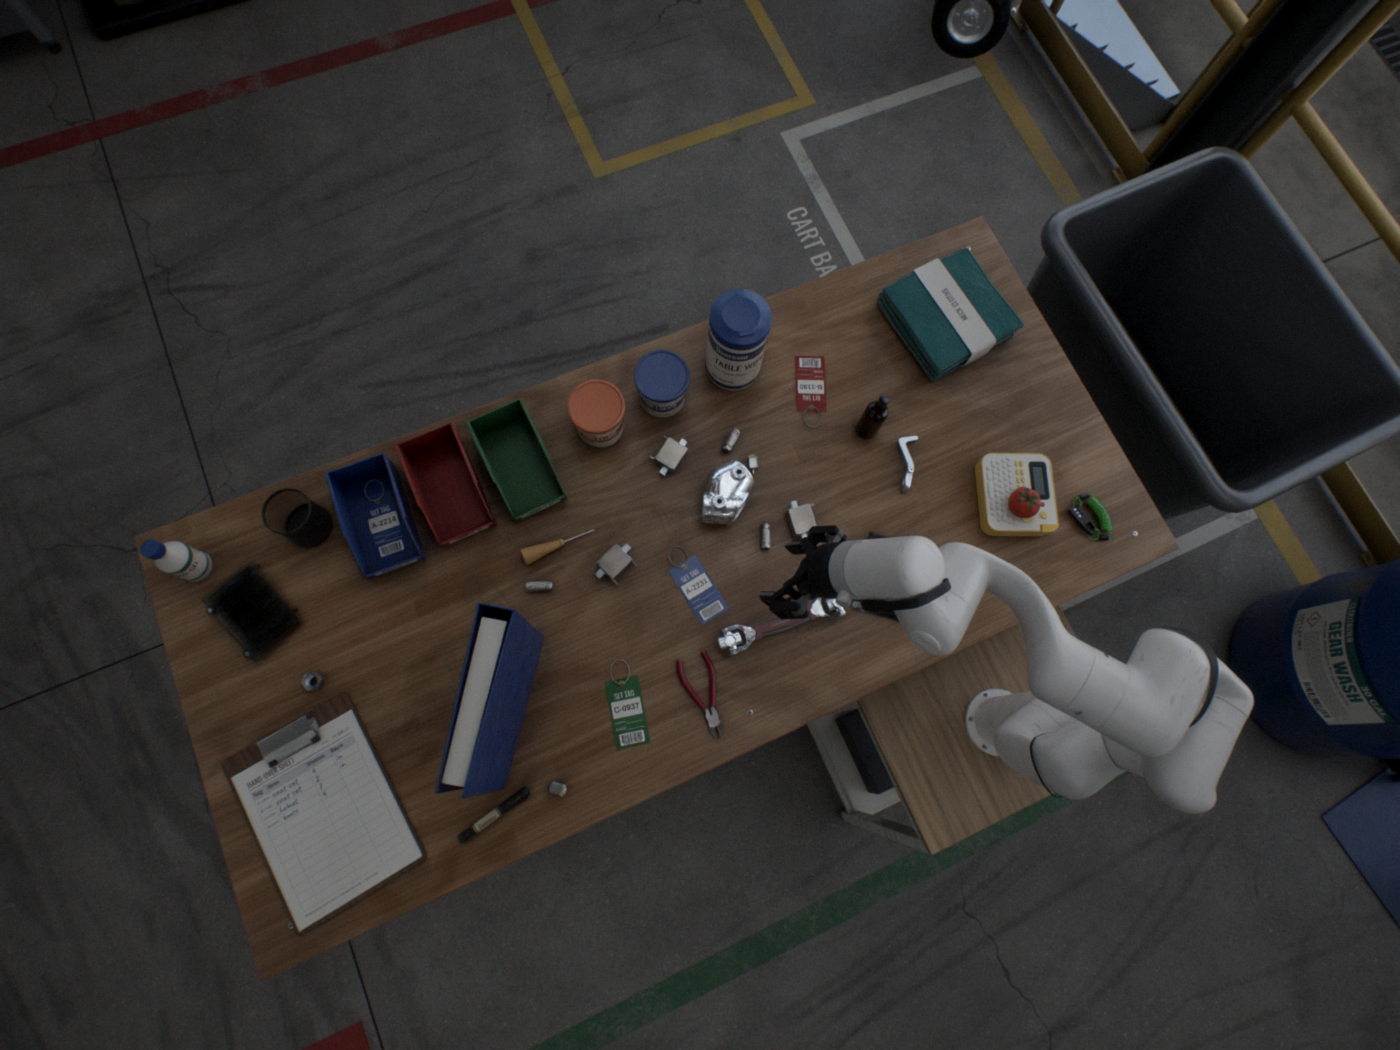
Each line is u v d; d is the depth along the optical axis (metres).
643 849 2.170
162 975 2.033
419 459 1.517
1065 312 2.011
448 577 1.467
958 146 2.815
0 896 2.059
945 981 2.126
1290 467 1.821
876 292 1.666
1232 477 2.297
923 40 2.927
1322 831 2.278
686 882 2.154
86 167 2.611
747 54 2.869
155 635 2.245
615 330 2.562
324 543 1.471
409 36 2.810
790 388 1.600
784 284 2.637
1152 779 0.976
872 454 1.573
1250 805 2.286
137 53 2.733
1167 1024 2.128
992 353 1.644
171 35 2.759
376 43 2.795
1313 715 2.110
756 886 2.161
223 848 1.331
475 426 1.494
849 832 2.209
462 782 1.107
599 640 1.452
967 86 2.884
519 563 1.480
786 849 2.189
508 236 2.628
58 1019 1.996
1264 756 2.324
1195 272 2.202
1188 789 0.947
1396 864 2.259
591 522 1.508
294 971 2.051
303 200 2.622
